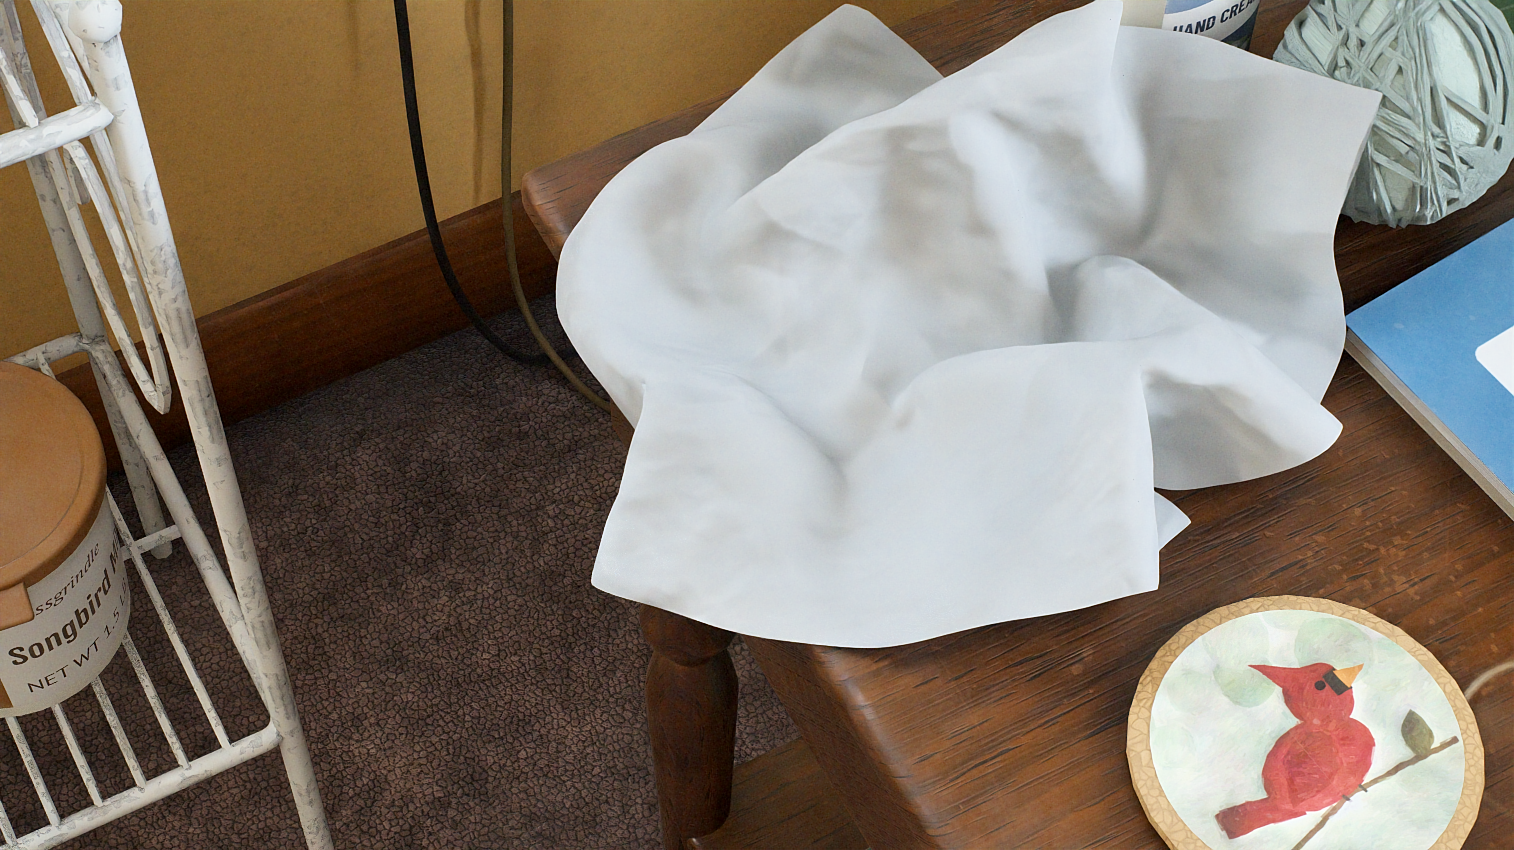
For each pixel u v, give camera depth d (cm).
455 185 155.0
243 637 128.2
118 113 91.3
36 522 117.8
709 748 117.7
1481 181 86.8
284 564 153.9
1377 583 83.2
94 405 152.3
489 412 159.8
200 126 141.7
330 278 154.7
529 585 153.2
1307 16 89.6
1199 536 84.1
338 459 157.9
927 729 80.4
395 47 144.3
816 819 125.3
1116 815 78.9
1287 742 79.3
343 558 154.2
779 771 126.7
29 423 120.7
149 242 96.8
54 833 122.7
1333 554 83.8
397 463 157.8
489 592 153.0
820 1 158.5
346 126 147.0
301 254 153.1
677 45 155.3
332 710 148.8
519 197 157.8
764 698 149.3
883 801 89.3
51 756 147.2
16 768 146.8
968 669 81.5
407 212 154.8
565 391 160.6
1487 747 80.1
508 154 152.6
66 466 119.4
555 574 153.7
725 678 114.9
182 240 147.5
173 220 146.0
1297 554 83.8
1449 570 83.5
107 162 101.3
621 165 92.2
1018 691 81.1
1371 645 81.1
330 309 156.0
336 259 154.9
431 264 157.4
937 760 79.8
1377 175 85.8
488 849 144.2
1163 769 78.8
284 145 145.8
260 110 143.0
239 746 125.0
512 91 148.9
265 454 158.1
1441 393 85.8
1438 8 85.6
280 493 156.6
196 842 144.4
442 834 144.7
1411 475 85.4
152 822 145.0
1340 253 90.3
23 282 144.0
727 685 115.2
